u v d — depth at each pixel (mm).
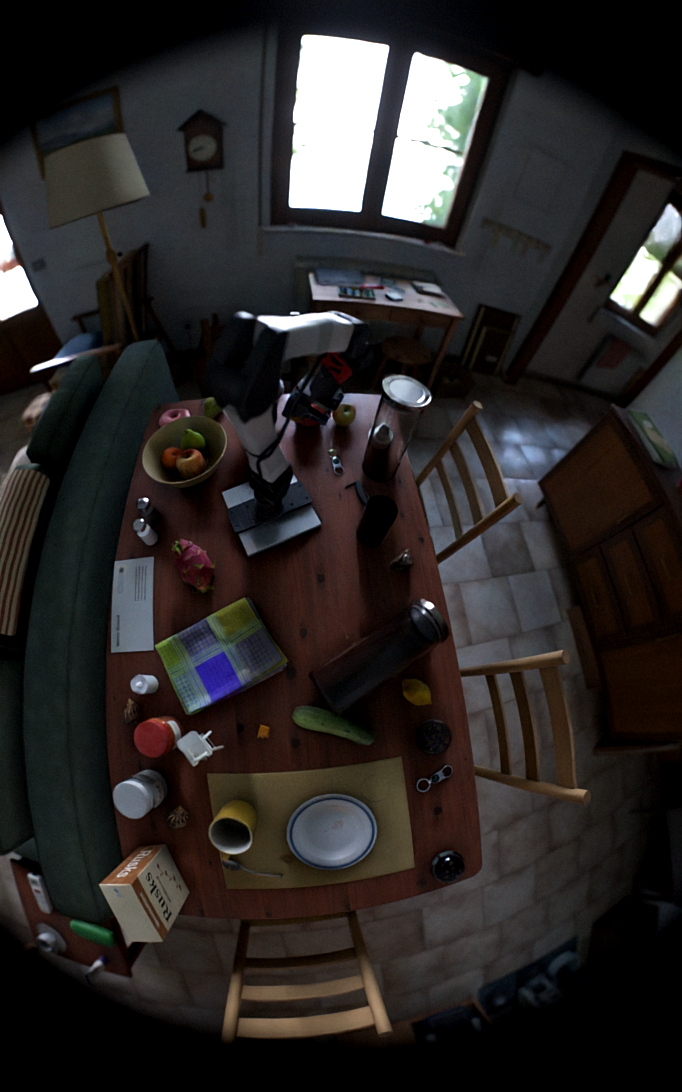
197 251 1384
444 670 626
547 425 2255
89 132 470
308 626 642
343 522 757
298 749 530
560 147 688
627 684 1028
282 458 580
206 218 1200
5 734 375
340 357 527
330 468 824
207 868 385
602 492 1230
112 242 1143
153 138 658
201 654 576
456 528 967
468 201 1230
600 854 850
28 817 339
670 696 779
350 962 620
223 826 421
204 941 609
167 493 740
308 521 733
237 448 823
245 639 600
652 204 762
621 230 1065
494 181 1026
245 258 1502
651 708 862
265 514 708
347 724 528
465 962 591
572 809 1012
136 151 692
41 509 637
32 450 633
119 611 597
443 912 774
